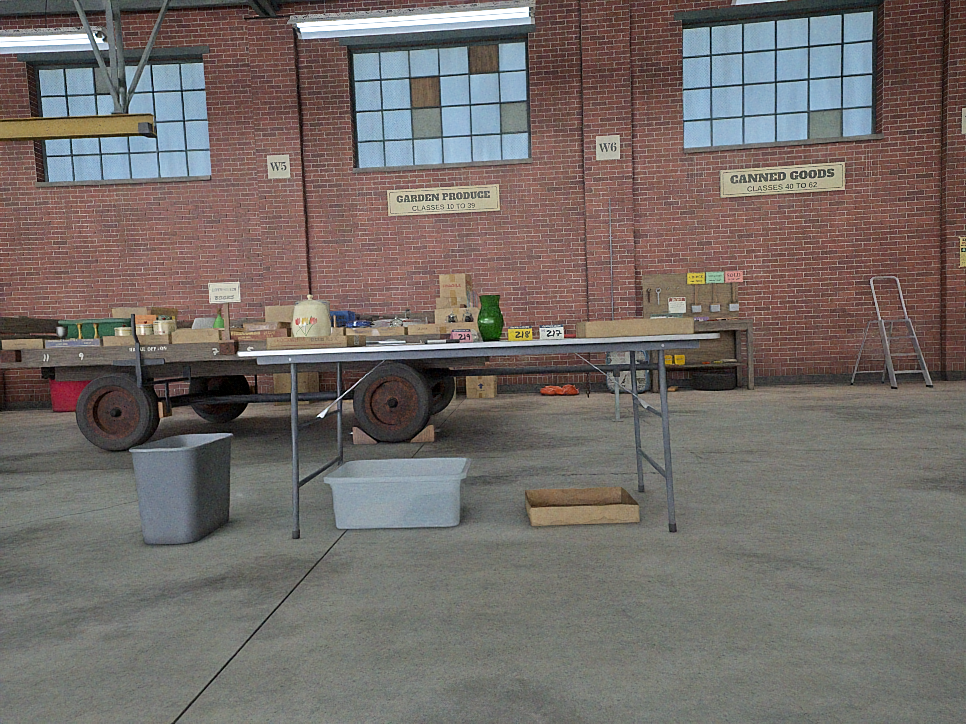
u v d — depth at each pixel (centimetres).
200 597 190.4
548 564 204.6
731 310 798.4
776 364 809.6
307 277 835.6
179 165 866.7
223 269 852.5
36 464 437.3
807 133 810.4
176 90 860.9
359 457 408.8
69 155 874.6
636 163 810.3
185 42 842.3
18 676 150.5
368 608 176.7
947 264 782.2
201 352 442.7
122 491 340.0
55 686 144.9
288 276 836.8
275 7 827.3
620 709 125.6
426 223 831.5
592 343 228.8
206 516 251.1
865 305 799.5
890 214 793.0
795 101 810.0
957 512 248.2
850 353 803.1
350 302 842.9
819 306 803.1
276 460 410.8
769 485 297.4
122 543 247.9
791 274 803.7
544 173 818.6
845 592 177.1
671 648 148.6
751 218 803.9
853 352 802.9
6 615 185.7
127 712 132.8
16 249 869.9
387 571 204.1
